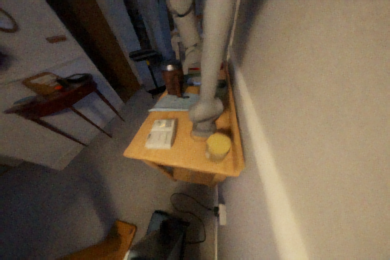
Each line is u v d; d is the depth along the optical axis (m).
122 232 0.783
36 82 0.957
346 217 0.086
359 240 0.078
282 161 0.161
